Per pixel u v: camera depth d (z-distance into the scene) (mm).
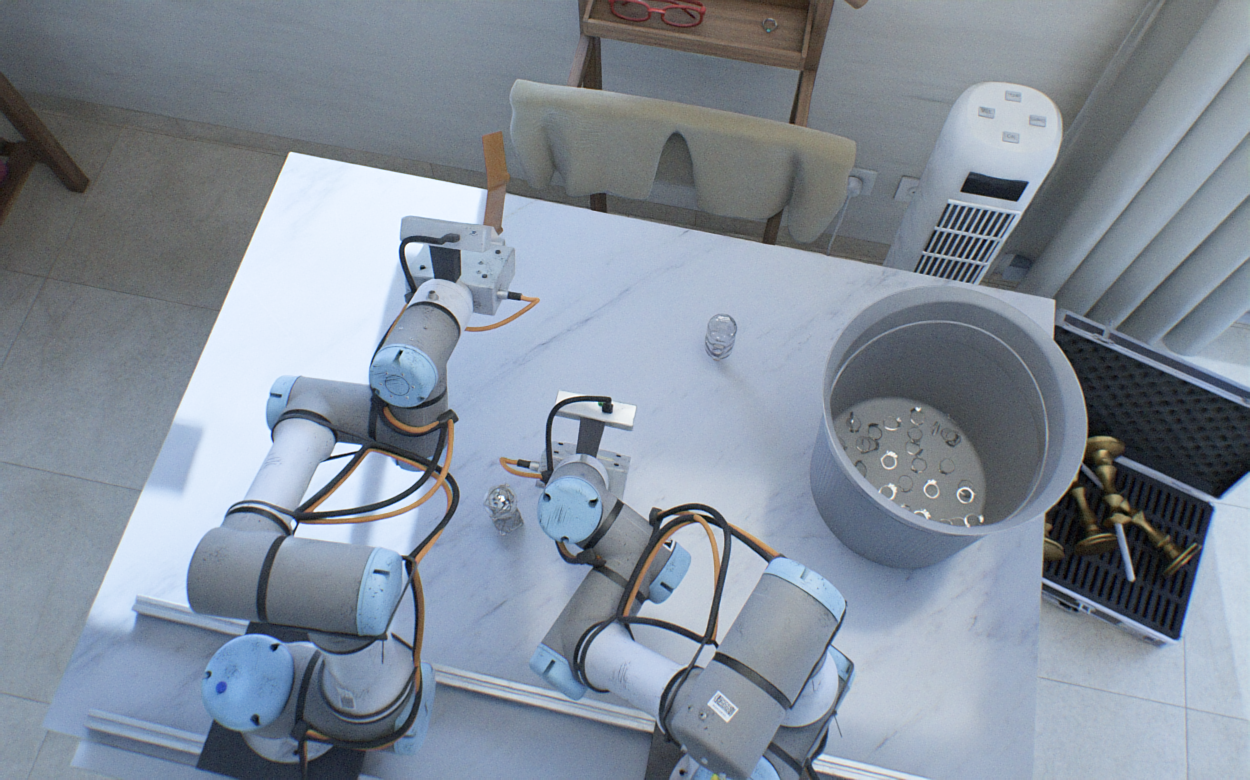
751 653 914
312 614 942
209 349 1522
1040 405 1270
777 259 1596
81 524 2160
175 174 2533
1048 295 2130
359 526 1412
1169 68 1736
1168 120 1610
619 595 1083
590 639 1037
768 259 1596
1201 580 2133
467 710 1312
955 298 1264
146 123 2570
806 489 1440
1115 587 2063
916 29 1787
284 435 1089
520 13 1951
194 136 2579
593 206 2151
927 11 1747
